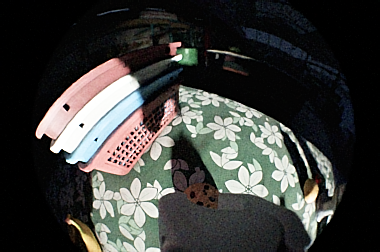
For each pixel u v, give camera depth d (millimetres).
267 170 176
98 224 81
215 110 305
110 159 123
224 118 281
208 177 181
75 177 139
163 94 172
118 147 139
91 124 77
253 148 215
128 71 97
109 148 104
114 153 132
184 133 250
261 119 281
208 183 173
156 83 144
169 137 243
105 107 89
